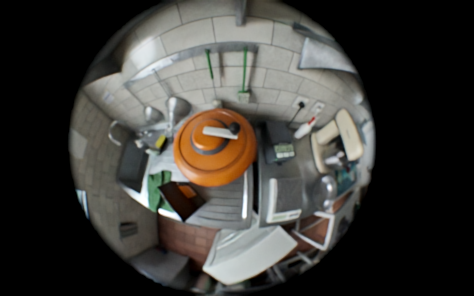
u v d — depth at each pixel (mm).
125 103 389
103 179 364
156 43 146
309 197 342
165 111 522
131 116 534
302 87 278
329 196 261
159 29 97
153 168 554
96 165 308
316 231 536
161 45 161
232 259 305
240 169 257
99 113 330
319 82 209
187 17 85
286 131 417
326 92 231
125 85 263
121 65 155
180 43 174
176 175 519
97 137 340
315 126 490
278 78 282
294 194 333
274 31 112
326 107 312
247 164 265
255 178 754
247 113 522
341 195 232
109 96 276
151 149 496
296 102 358
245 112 515
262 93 374
